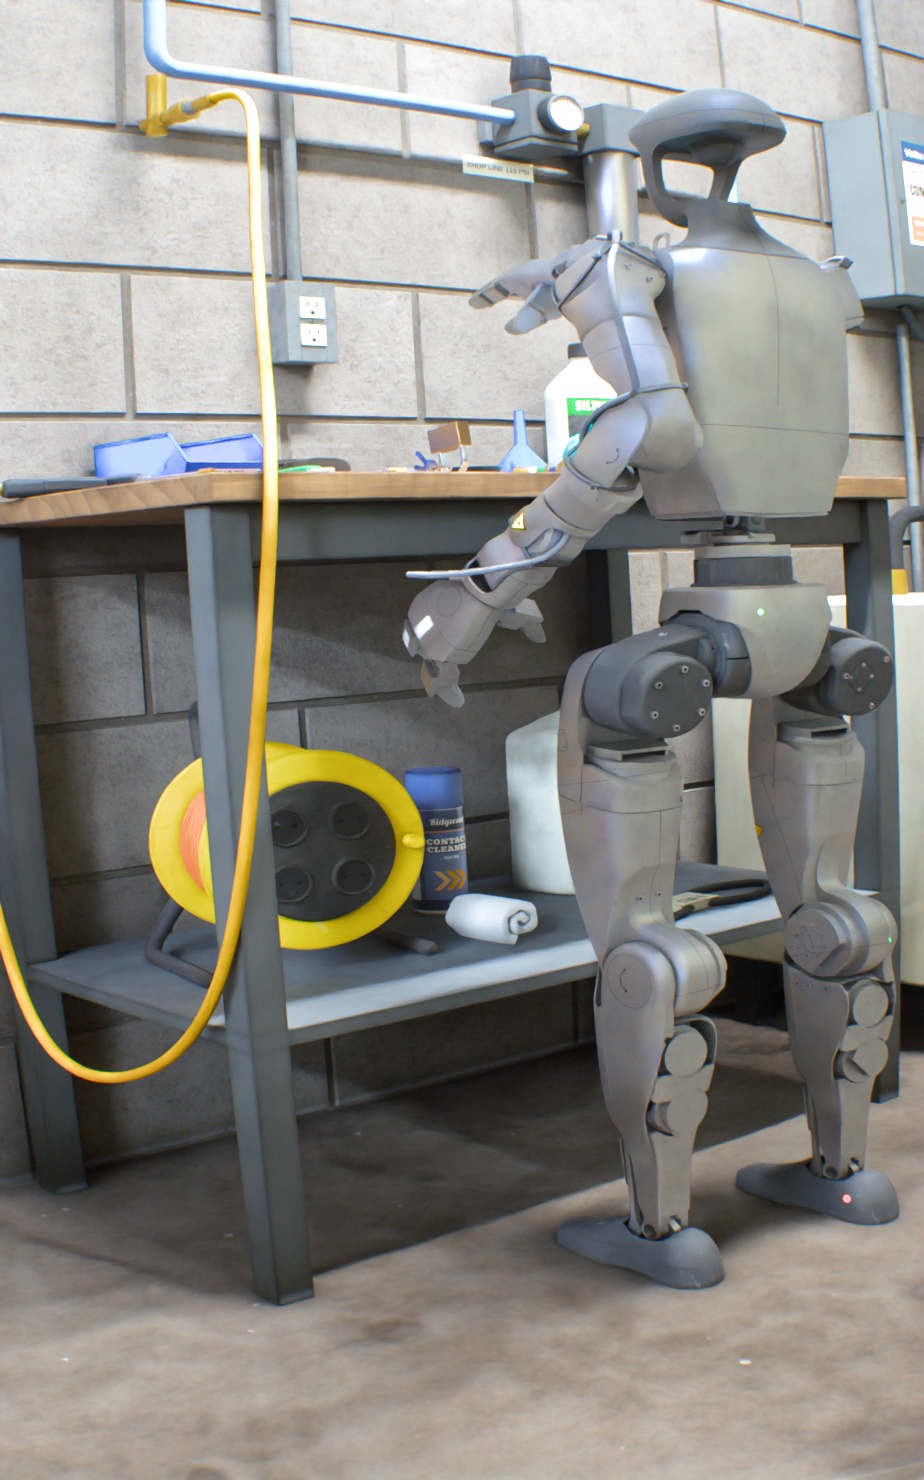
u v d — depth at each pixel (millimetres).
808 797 1717
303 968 1827
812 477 1598
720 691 1595
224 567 1514
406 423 2238
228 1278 1659
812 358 1580
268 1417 1348
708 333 1517
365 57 2157
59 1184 1909
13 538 1844
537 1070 2367
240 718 1532
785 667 1600
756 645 1580
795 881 1744
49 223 1907
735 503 1553
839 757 1727
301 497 1534
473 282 2289
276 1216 1579
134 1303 1596
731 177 1642
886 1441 1250
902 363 2829
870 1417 1294
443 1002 1688
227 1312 1573
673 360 1461
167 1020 1660
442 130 2242
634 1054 1597
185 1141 2082
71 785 1971
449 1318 1547
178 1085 2074
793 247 2679
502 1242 1737
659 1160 1609
